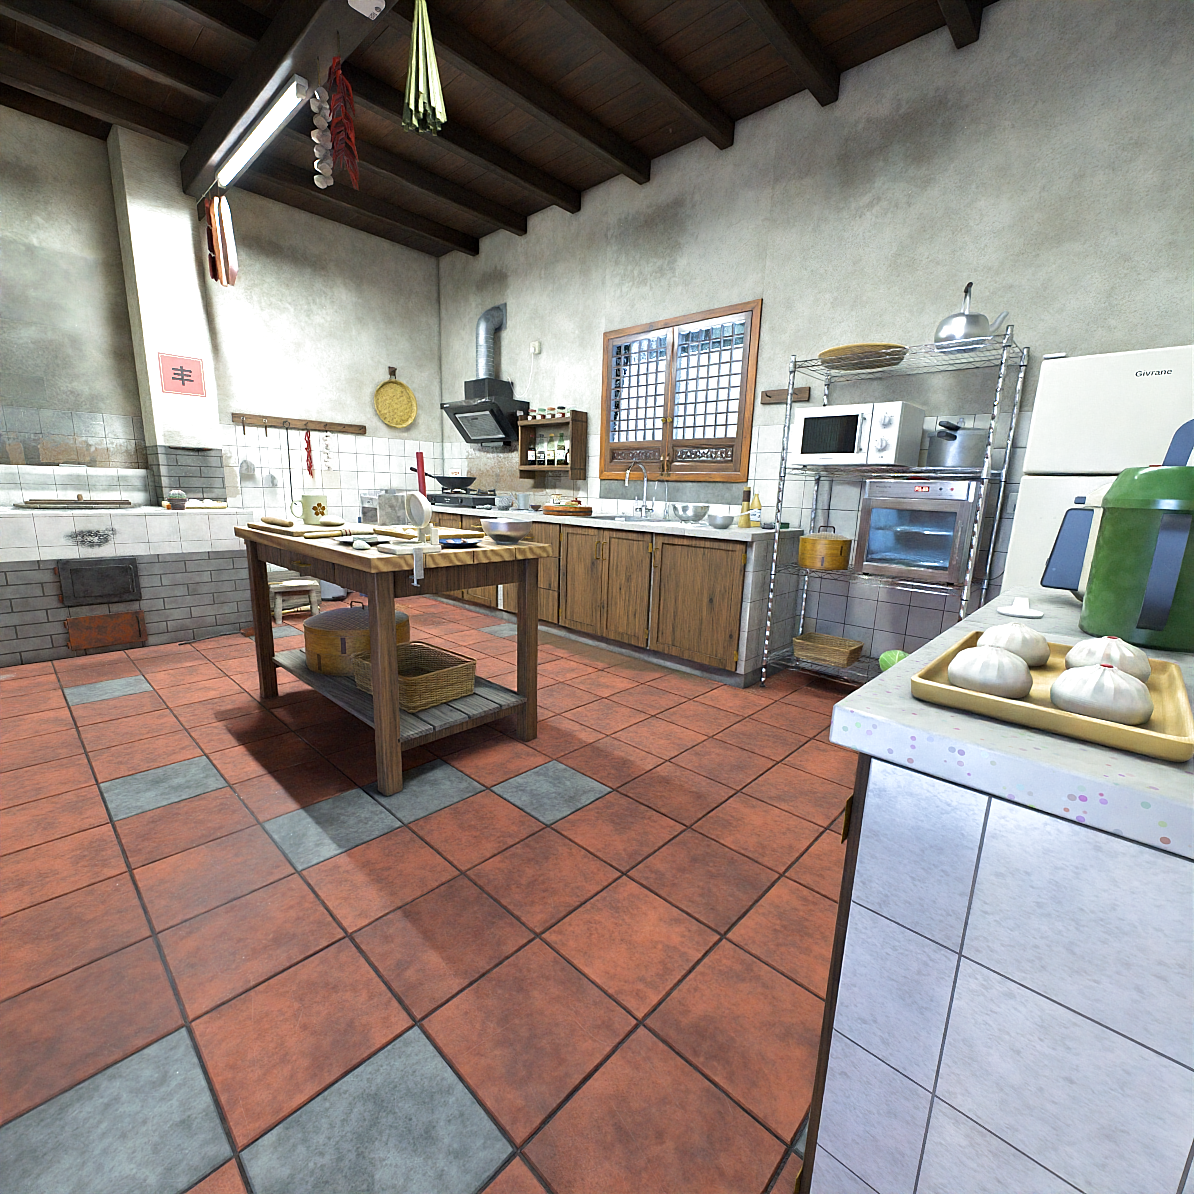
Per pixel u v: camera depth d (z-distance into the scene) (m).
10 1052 0.990
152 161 3.394
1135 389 1.712
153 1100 0.922
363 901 1.370
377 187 3.974
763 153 3.061
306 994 1.118
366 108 2.940
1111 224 2.192
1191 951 0.391
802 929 1.323
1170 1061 0.406
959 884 0.486
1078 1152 0.452
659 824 1.720
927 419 2.697
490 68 2.679
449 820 1.708
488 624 4.091
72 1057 0.985
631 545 3.266
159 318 3.534
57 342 3.502
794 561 3.113
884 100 2.650
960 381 2.589
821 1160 0.616
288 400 4.480
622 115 3.122
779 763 2.128
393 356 5.028
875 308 2.788
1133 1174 0.429
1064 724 0.479
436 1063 0.993
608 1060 1.009
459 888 1.424
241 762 2.017
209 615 3.523
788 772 2.062
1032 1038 0.464
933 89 2.518
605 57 2.704
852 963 0.562
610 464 4.076
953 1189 0.523
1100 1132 0.440
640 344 3.772
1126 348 2.208
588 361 4.104
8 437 3.416
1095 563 0.843
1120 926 0.416
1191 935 0.390
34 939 1.229
